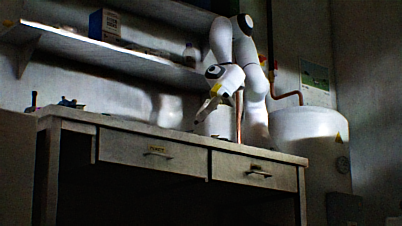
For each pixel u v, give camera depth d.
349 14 4.587
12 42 3.066
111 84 3.395
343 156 3.578
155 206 3.402
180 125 3.624
